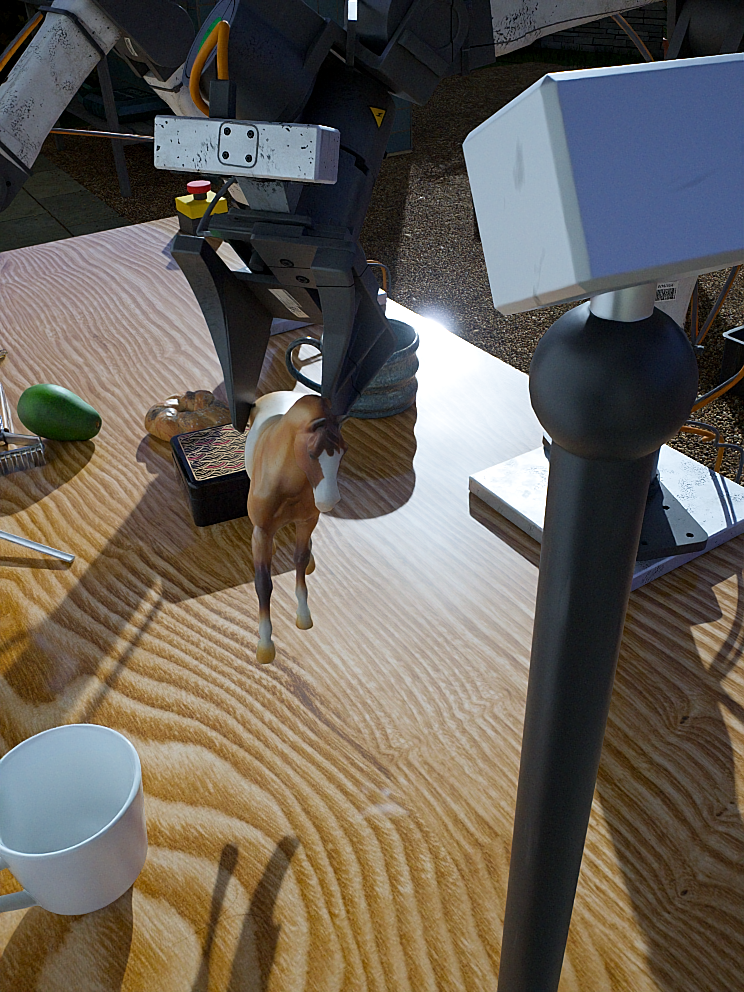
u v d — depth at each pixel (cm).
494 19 48.2
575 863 21.4
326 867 49.8
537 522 73.7
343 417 40.6
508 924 23.8
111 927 47.3
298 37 46.3
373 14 47.5
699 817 51.6
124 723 59.3
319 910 47.7
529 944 23.4
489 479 79.4
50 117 88.7
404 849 50.6
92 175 496.8
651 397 13.3
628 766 54.8
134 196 456.0
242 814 53.0
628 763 55.0
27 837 48.4
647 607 66.9
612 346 13.3
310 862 50.1
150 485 83.8
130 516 79.6
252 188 44.4
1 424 90.7
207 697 61.0
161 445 90.0
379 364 52.2
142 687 62.0
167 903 48.3
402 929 46.6
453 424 91.4
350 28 45.9
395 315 116.0
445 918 47.0
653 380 13.2
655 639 64.0
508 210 12.3
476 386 98.3
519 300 12.7
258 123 40.1
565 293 11.7
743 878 48.2
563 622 16.7
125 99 457.2
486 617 66.7
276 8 45.2
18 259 141.4
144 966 45.4
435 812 52.6
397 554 73.6
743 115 11.8
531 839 20.9
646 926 46.2
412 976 44.5
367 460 86.1
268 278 50.4
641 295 13.2
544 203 11.4
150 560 74.1
